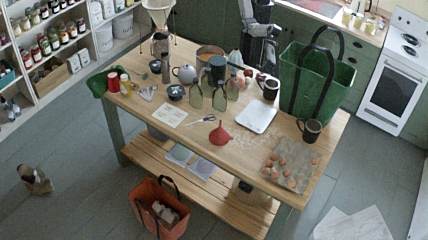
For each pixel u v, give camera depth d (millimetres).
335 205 2397
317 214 2347
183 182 2278
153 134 2527
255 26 2098
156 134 2493
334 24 2618
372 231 2204
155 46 2106
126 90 1861
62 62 3165
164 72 1932
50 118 3005
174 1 1924
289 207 1557
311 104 1680
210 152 1640
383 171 2617
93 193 2448
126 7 3559
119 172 2603
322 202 2422
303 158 1599
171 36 2353
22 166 2221
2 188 2398
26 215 2246
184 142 1708
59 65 3257
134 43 3914
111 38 3596
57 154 2700
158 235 2109
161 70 1938
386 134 2934
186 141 1691
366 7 2872
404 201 2375
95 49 3388
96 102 3173
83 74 3427
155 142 2527
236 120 1772
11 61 2747
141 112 1825
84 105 3141
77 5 3100
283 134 1730
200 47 2091
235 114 1828
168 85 1990
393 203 2371
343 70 1662
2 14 2237
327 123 1713
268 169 1502
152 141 2534
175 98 1855
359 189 2493
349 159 2722
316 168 1572
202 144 1675
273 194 1503
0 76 2526
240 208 2137
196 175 2322
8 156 2647
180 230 2073
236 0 3152
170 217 2104
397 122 2744
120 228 2250
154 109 1844
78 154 2713
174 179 2294
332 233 2222
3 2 2165
